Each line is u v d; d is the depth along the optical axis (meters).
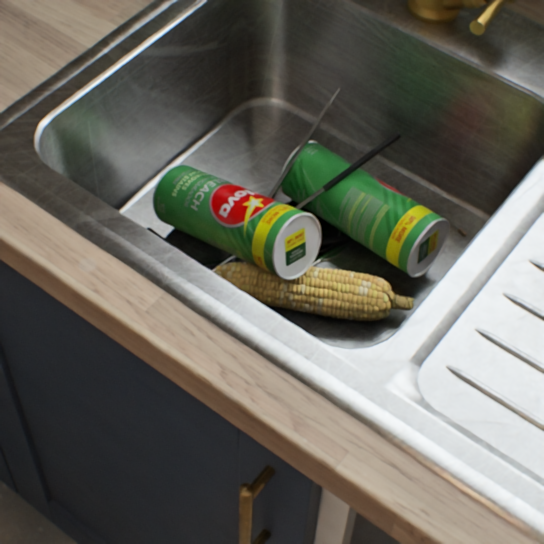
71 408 1.106
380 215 0.999
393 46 1.044
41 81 0.960
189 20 1.037
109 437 1.086
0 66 0.972
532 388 0.773
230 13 1.092
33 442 1.297
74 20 1.017
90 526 1.391
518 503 0.706
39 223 0.852
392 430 0.738
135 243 0.839
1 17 1.017
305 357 0.776
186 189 1.012
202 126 1.150
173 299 0.808
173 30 1.023
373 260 1.058
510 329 0.806
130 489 1.160
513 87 0.980
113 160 1.041
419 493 0.712
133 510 1.207
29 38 0.998
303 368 0.768
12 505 1.662
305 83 1.158
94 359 0.963
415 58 1.035
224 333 0.790
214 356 0.776
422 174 1.126
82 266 0.826
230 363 0.773
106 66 0.973
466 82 1.013
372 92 1.101
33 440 1.292
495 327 0.807
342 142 1.164
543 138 0.980
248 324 0.792
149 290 0.813
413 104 1.074
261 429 0.753
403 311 1.019
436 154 1.095
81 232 0.846
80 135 0.978
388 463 0.725
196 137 1.151
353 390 0.759
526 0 1.062
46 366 1.068
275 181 1.122
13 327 1.055
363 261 1.057
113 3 1.036
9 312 1.032
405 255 0.984
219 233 0.979
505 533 0.696
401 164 1.137
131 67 0.994
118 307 0.802
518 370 0.783
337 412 0.750
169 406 0.918
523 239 0.865
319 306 0.985
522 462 0.734
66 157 0.976
